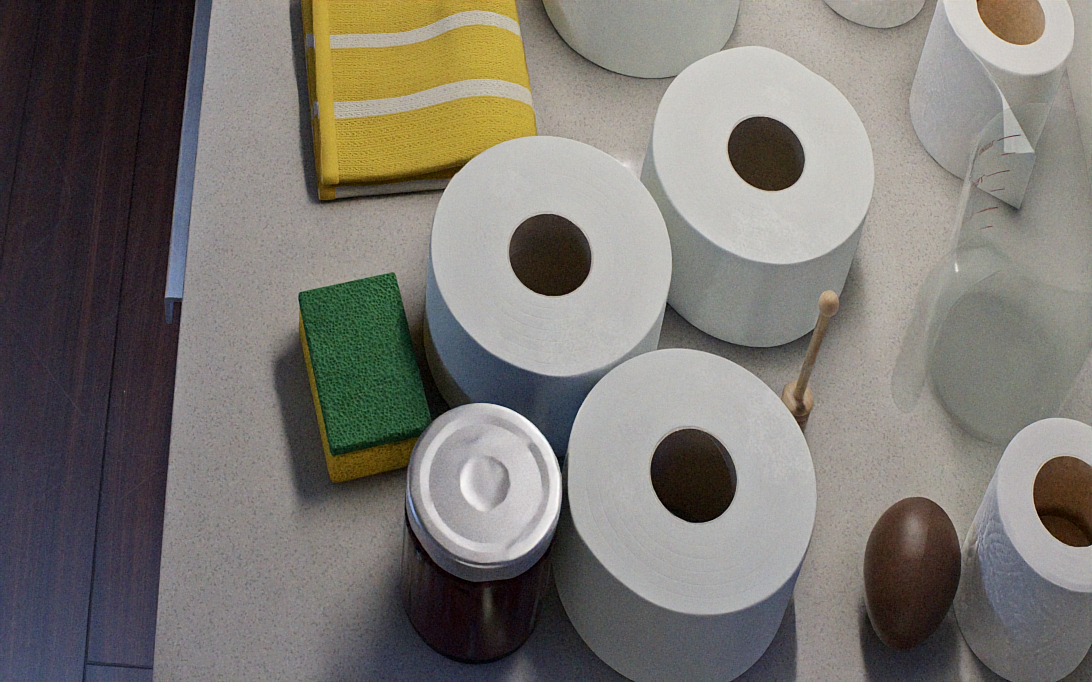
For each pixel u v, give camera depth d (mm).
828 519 1146
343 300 1142
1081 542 1104
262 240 1198
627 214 1148
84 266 2285
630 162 1263
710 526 1050
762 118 1202
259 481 1113
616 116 1281
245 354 1155
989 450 1184
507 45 1263
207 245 1191
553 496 1022
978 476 1173
